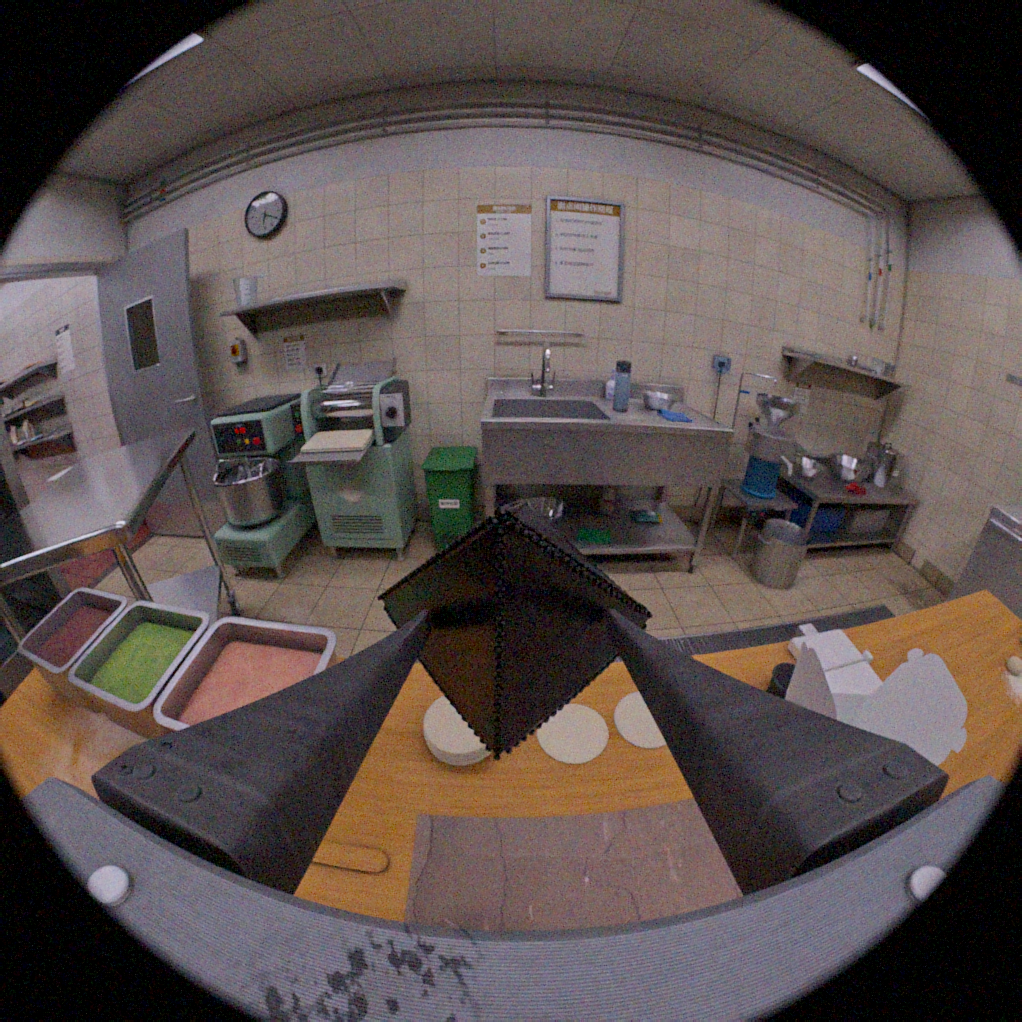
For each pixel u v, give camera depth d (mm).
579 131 1451
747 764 50
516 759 367
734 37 661
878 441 2241
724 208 1613
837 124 960
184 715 289
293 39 697
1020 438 951
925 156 766
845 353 1961
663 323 1969
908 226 1411
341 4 570
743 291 1845
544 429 1606
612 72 1143
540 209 1685
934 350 1540
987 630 395
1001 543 867
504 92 1332
